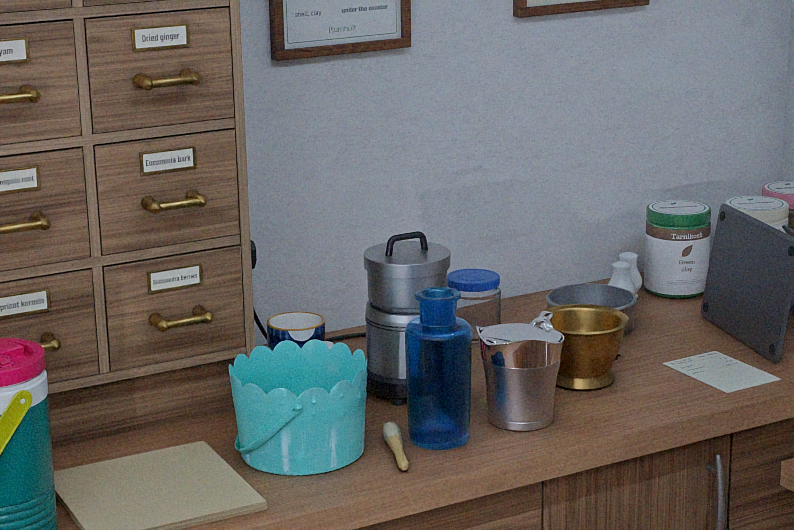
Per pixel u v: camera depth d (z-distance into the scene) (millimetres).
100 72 2063
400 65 2602
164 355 2205
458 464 2114
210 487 2030
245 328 2256
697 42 2886
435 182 2689
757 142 3013
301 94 2528
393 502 2039
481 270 2611
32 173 2051
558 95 2767
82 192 2090
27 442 1851
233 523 1956
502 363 2184
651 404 2306
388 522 2082
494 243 2778
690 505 2337
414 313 2292
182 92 2124
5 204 2045
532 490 2186
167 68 2105
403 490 2042
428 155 2669
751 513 2401
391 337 2296
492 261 2785
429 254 2307
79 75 2052
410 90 2622
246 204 2209
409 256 2299
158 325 2153
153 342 2192
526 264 2822
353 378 2195
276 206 2555
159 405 2254
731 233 2595
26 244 2071
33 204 2062
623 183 2883
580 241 2868
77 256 2109
